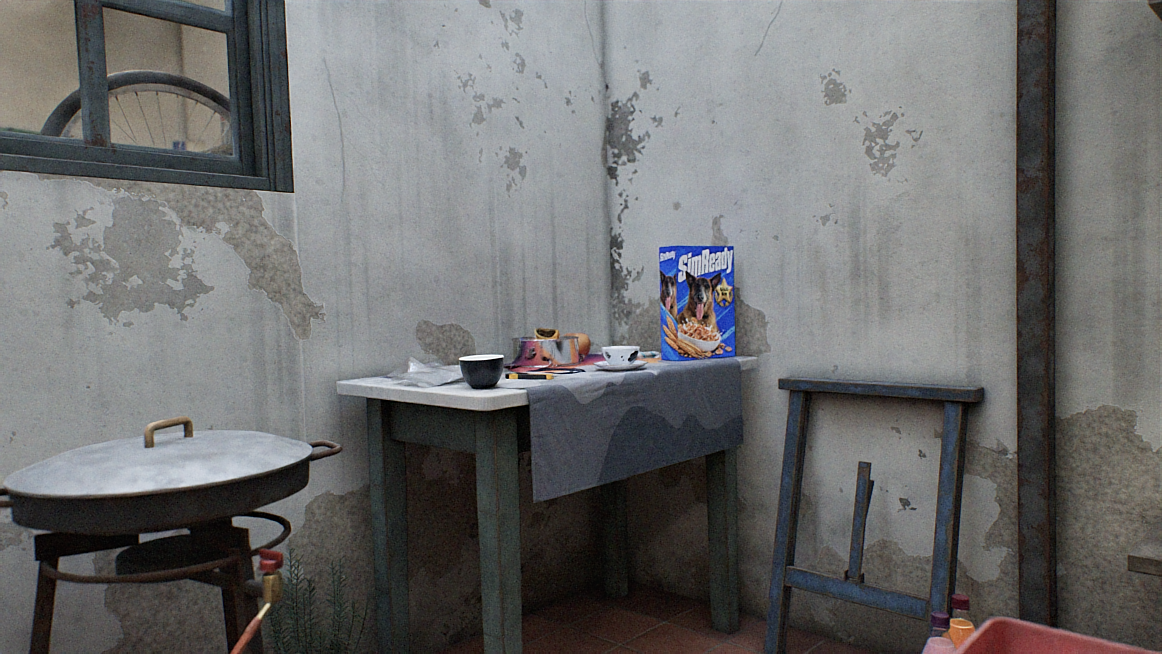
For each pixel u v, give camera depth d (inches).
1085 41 68.71
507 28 92.67
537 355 83.01
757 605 93.30
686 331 86.58
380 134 80.72
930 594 73.40
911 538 80.77
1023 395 70.34
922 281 78.72
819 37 84.65
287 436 73.99
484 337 90.64
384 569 76.11
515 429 65.62
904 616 81.69
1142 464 67.50
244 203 70.94
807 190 86.40
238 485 48.28
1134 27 66.41
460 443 68.47
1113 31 67.37
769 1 88.36
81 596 62.31
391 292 81.80
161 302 66.12
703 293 87.78
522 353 83.69
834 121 83.98
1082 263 69.61
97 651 63.16
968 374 76.30
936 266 77.76
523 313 94.88
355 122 78.70
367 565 80.16
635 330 103.55
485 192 90.54
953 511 73.45
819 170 85.36
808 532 88.40
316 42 75.71
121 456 49.82
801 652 84.04
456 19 87.42
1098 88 68.24
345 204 77.99
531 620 94.06
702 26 94.35
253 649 49.78
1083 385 70.03
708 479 89.28
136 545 54.41
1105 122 68.02
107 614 63.61
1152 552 59.16
